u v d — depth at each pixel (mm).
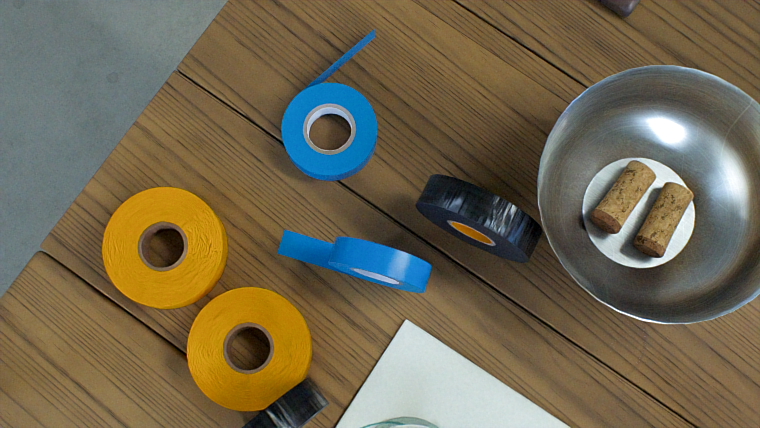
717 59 638
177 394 600
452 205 549
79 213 620
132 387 601
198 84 637
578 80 637
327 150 628
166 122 631
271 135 634
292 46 640
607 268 604
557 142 584
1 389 601
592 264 601
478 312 609
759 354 604
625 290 594
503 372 602
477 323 608
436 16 644
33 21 1691
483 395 598
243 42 641
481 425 594
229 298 591
